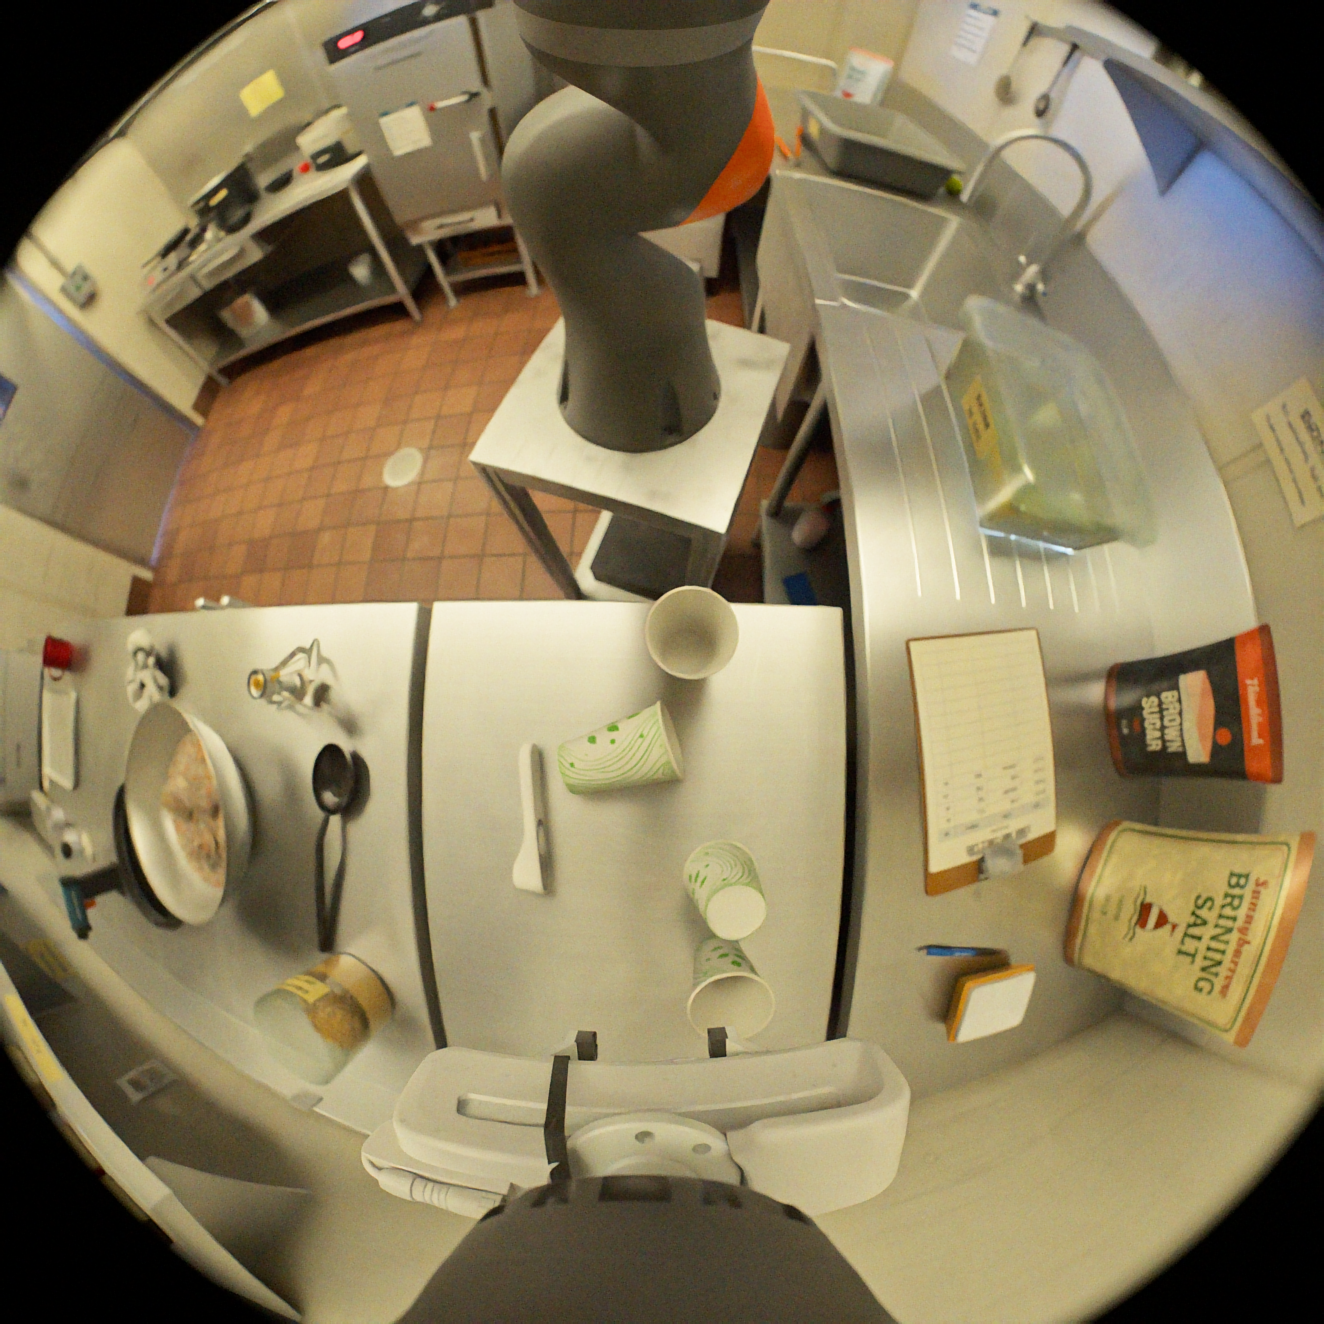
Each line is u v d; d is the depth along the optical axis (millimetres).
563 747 433
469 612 494
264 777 449
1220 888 236
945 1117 361
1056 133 314
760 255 964
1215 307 232
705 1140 94
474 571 1426
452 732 473
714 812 471
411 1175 66
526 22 60
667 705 487
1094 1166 147
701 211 281
